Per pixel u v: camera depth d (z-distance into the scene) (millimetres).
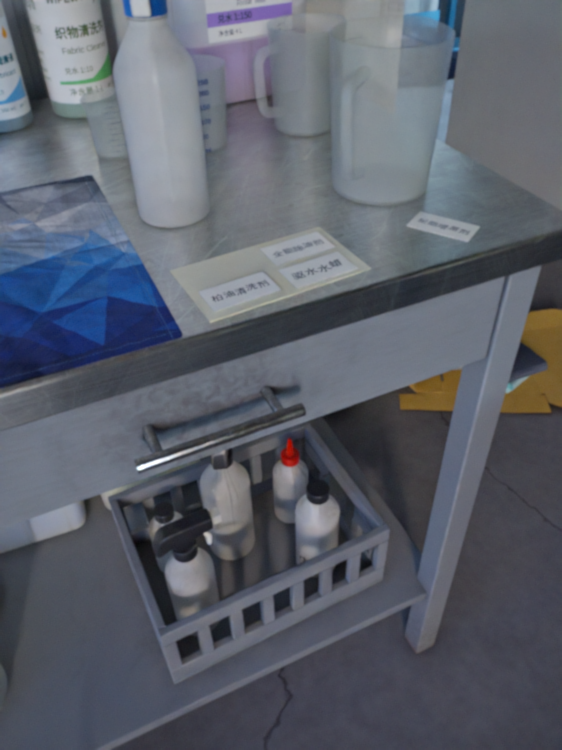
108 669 951
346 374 615
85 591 1048
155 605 865
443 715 1081
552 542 1332
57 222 617
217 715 1088
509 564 1295
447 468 854
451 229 592
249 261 555
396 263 551
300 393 603
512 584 1262
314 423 1327
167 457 515
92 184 680
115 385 473
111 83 832
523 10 2056
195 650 956
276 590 900
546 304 1973
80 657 965
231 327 488
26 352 466
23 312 505
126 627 1000
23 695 925
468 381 748
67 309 507
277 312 501
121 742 887
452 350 665
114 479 565
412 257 558
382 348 615
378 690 1114
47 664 958
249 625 948
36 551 1107
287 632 989
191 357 488
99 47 794
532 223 599
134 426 537
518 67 2143
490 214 614
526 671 1134
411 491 1439
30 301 516
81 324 491
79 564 1086
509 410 1623
